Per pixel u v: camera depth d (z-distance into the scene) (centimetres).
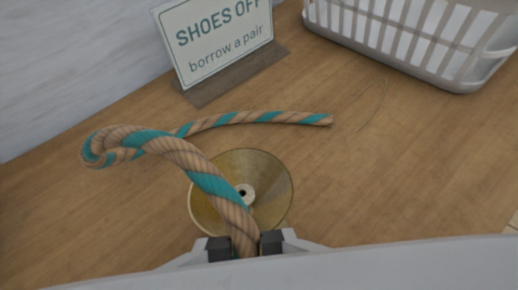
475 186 25.7
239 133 30.8
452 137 28.8
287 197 17.7
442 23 27.6
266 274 7.7
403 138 29.1
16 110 30.6
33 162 30.3
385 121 30.5
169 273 8.2
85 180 28.6
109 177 28.6
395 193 25.7
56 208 27.1
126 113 33.6
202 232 24.8
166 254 23.9
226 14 32.3
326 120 29.8
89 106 35.2
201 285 7.5
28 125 32.0
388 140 29.1
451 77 33.1
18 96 30.1
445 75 33.3
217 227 17.5
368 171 27.2
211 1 30.3
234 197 12.9
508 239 8.7
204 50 33.0
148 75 38.4
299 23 41.8
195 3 29.3
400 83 33.5
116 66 34.9
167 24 28.6
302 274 7.5
